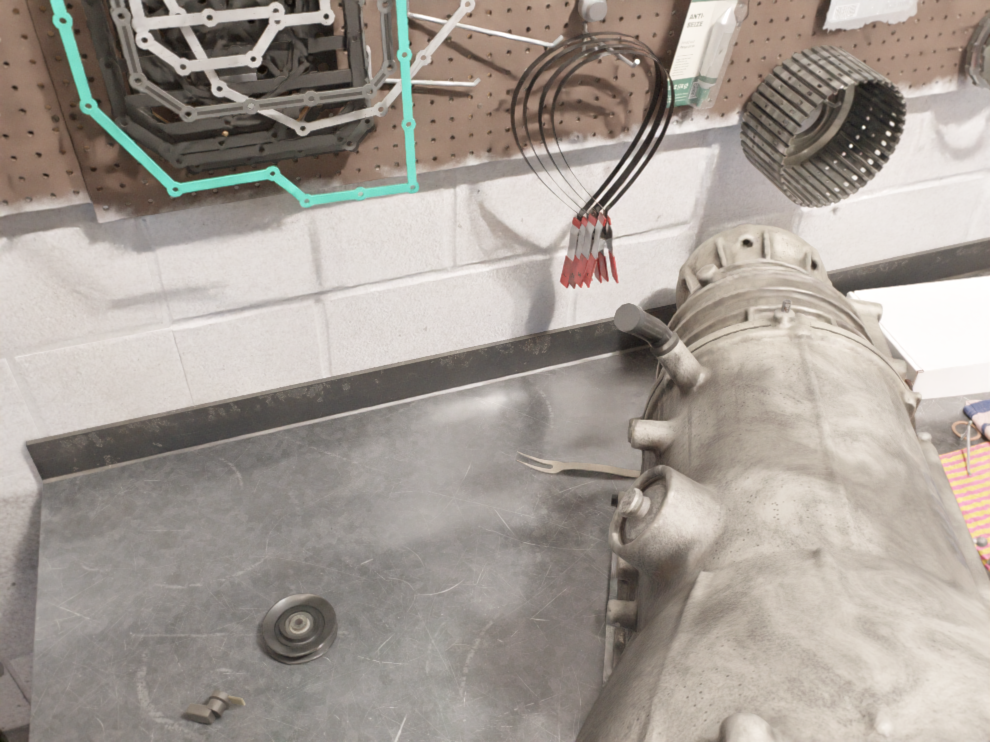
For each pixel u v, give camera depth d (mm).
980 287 1576
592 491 1268
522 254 1335
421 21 1031
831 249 1558
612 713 600
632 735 555
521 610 1112
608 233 1195
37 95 940
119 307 1159
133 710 1004
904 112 1219
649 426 941
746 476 789
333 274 1239
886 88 1223
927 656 530
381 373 1363
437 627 1092
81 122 971
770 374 906
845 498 735
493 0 1044
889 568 655
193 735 981
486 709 1009
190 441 1318
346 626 1091
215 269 1173
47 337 1150
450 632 1086
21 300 1107
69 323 1148
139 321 1181
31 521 1326
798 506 736
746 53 1210
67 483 1271
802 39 1227
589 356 1497
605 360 1500
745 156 1312
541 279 1373
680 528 749
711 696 537
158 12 861
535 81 1069
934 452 964
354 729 989
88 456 1272
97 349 1186
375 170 1128
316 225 1182
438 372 1402
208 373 1270
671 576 760
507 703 1015
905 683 505
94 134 984
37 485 1289
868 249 1590
